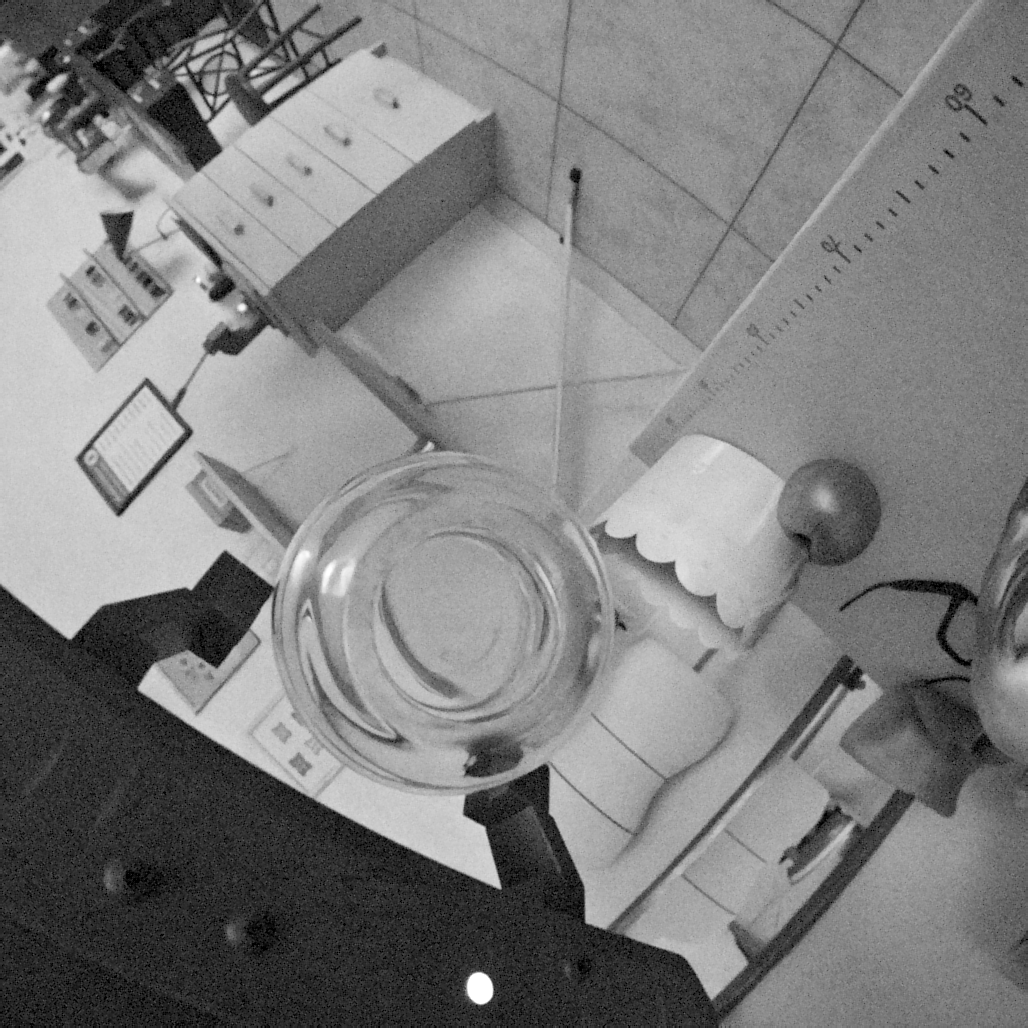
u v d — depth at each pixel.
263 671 1.677
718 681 1.719
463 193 1.823
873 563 0.445
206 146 1.795
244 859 0.071
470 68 1.478
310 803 0.087
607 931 0.110
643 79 1.121
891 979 0.517
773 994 0.641
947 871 0.580
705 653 1.423
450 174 1.679
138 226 1.918
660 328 1.891
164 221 1.923
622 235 1.680
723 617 0.433
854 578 0.492
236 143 1.515
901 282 0.230
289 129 1.527
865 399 0.310
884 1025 0.470
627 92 1.186
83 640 0.081
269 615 1.706
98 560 1.708
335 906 0.076
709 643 0.565
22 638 0.067
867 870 0.700
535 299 1.903
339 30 1.567
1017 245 0.170
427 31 1.444
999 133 0.145
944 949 0.492
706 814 1.203
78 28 1.561
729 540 0.444
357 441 1.804
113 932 0.052
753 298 0.320
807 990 0.603
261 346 1.847
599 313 1.902
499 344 1.872
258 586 0.120
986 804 0.606
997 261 0.182
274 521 1.637
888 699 0.556
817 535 0.353
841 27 0.724
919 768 0.540
